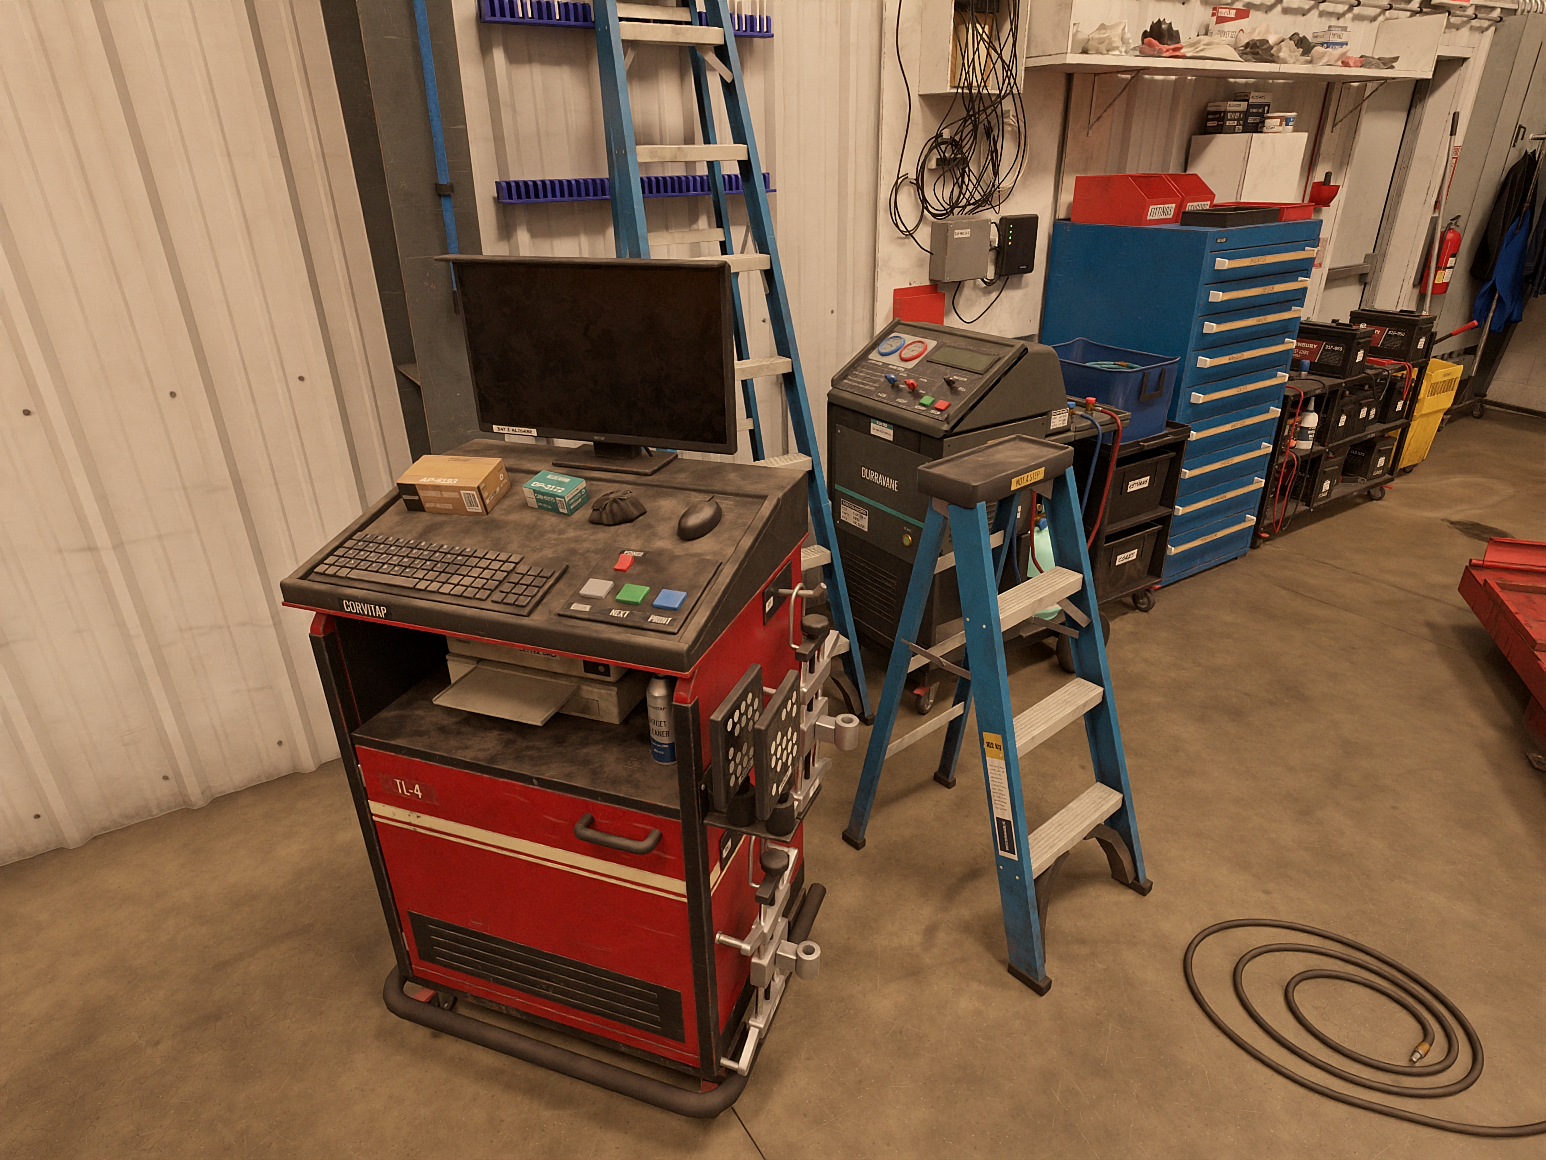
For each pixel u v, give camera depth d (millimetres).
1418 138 5454
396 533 1658
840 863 2480
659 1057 1800
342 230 2448
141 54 2107
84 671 2479
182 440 2415
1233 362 3651
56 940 2287
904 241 3427
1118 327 3682
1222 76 3989
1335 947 2196
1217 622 3694
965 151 3437
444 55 2060
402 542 1593
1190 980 2096
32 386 2198
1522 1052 1939
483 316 1709
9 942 2285
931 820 2633
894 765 2871
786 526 1664
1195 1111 1830
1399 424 4665
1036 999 2075
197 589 2560
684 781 1436
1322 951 2169
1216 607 3813
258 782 2845
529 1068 1940
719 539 1544
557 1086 1902
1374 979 2111
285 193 2326
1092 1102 1850
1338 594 3903
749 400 3057
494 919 1772
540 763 1592
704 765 1462
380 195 2431
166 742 2642
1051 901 2343
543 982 1794
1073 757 2893
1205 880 2401
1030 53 3302
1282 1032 1989
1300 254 3572
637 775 1556
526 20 2445
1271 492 4518
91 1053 1996
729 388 1600
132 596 2459
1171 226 3480
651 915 1608
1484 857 2463
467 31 2446
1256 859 2468
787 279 3257
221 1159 1778
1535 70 5356
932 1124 1814
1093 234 3673
